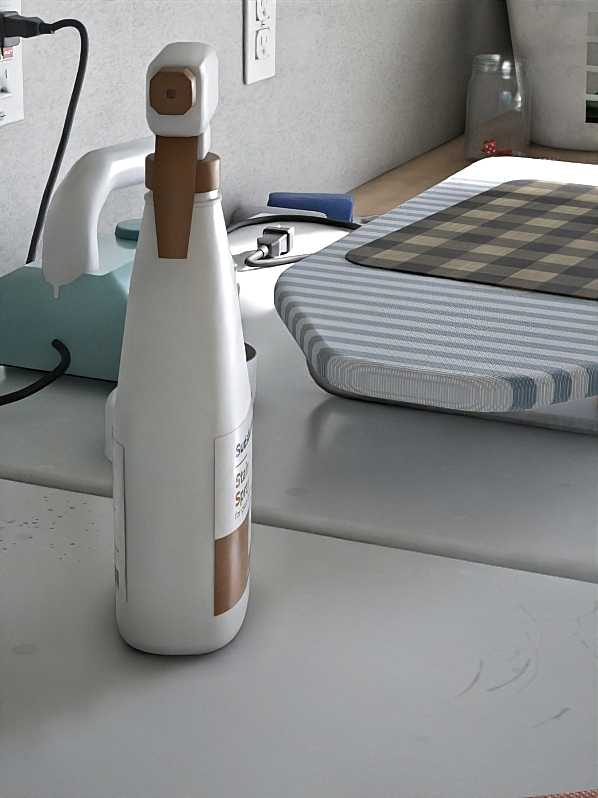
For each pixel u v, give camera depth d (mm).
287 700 800
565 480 1061
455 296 1131
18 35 1411
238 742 764
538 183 1452
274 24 1907
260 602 895
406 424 1149
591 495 1039
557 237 1277
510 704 799
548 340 1045
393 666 832
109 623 870
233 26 1829
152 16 1668
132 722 778
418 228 1296
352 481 1053
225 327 809
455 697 805
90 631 861
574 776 742
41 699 797
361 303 1111
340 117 2129
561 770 746
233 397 813
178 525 809
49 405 1173
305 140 2041
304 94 2021
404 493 1037
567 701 803
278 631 865
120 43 1620
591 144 2431
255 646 849
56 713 785
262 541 968
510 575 931
